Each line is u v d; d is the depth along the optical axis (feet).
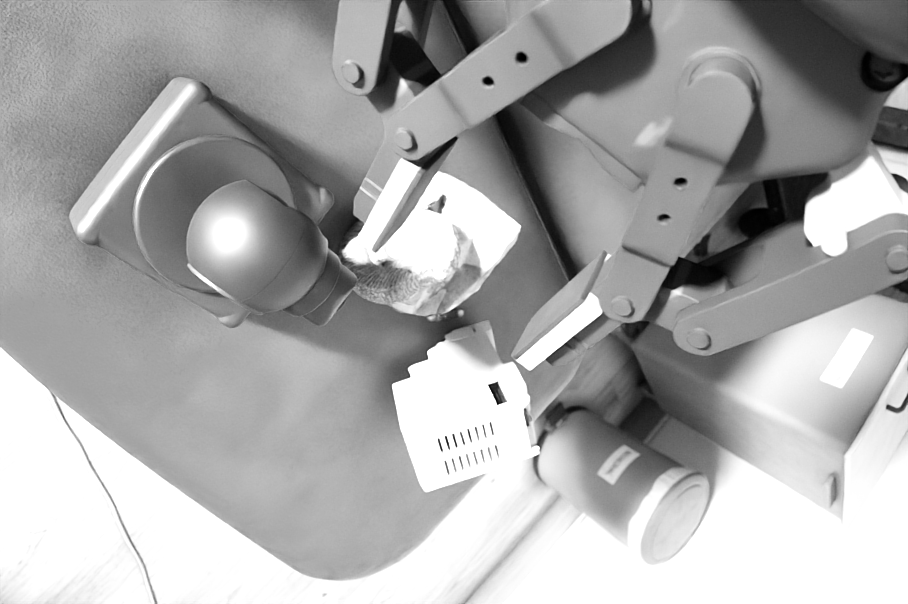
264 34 1.086
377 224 0.570
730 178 0.406
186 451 1.280
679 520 4.739
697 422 5.449
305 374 1.364
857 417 3.952
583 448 5.213
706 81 0.346
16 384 2.891
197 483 1.345
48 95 0.911
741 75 0.342
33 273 0.992
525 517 5.801
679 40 0.365
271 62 1.108
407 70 0.487
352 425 1.489
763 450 4.813
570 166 1.701
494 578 5.720
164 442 1.251
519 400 1.320
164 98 0.964
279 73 1.123
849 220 0.404
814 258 0.415
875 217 0.394
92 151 0.982
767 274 0.445
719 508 5.319
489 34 1.465
